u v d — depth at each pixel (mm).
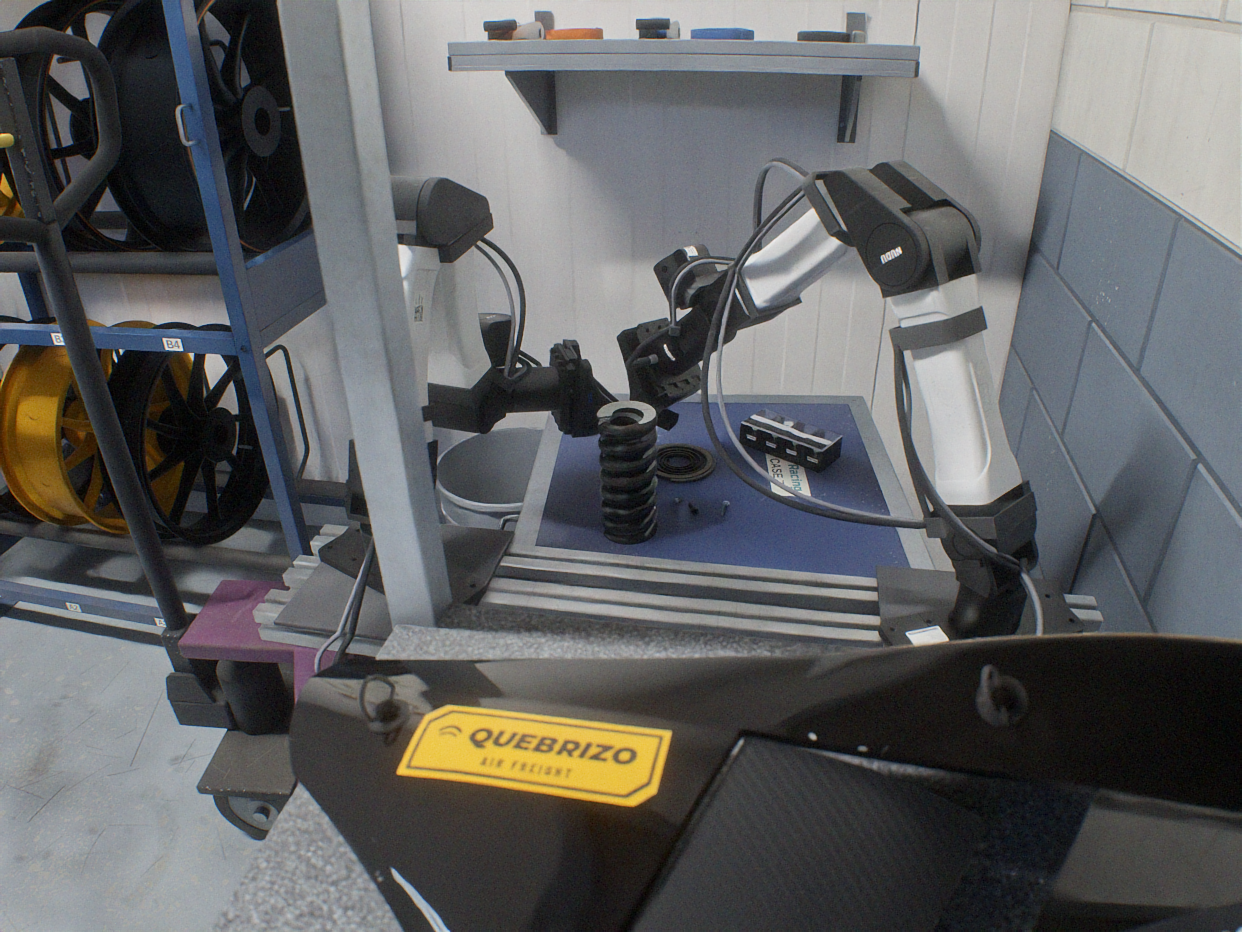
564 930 298
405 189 776
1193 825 292
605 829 329
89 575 1950
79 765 1452
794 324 1653
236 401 1987
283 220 1520
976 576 745
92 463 1958
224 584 1245
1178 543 845
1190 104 862
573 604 868
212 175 1147
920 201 738
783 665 389
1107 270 1105
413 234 775
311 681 422
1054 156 1367
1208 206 818
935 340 716
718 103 1474
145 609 1663
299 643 867
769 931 296
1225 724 306
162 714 1571
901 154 1460
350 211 393
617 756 357
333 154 380
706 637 511
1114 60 1096
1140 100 1003
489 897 311
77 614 1823
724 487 1136
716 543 1027
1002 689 337
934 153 1450
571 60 1233
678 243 1613
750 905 303
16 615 1814
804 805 337
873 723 354
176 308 1887
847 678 373
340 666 432
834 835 327
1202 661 317
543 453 1217
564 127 1540
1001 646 353
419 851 330
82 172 975
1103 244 1124
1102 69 1143
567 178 1588
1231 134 770
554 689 397
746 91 1455
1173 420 887
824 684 374
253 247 1362
